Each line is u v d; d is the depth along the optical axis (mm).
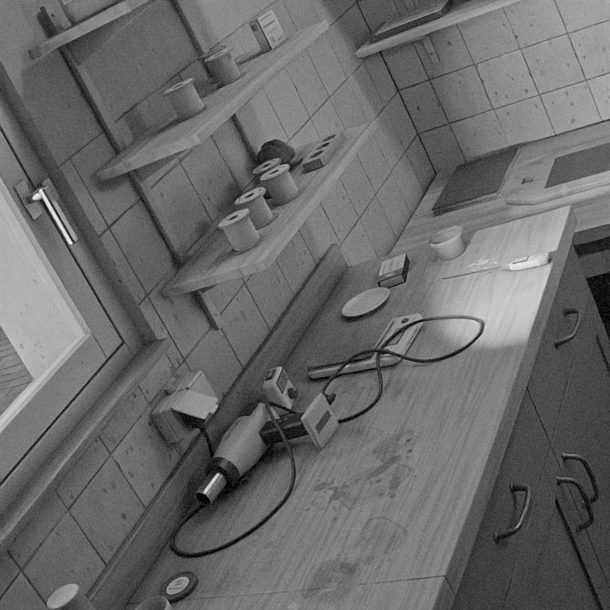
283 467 1967
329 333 2319
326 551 1667
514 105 3193
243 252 2028
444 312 2233
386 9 3173
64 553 1721
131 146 2046
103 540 1807
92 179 1990
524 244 2348
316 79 2853
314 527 1743
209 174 2326
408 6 3125
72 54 1984
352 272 2673
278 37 2356
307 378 2255
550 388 2100
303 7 2884
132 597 1798
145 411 1980
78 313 1934
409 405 1957
